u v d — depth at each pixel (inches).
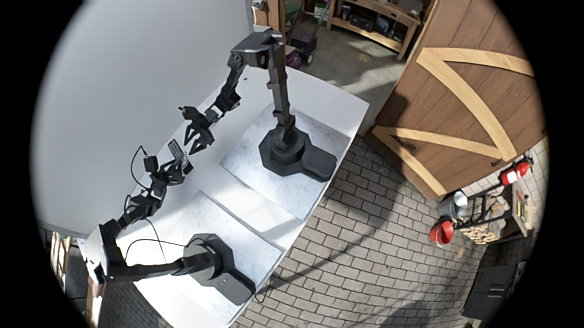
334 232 50.07
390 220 50.84
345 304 39.99
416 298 37.42
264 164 25.59
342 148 27.07
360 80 76.79
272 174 25.36
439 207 50.68
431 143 38.37
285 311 39.62
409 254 45.31
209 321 16.19
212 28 22.70
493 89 14.50
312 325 37.16
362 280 43.18
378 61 85.72
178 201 23.82
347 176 57.50
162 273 10.02
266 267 20.13
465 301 29.65
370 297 40.31
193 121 22.69
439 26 17.02
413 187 55.22
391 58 88.99
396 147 50.23
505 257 26.77
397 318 34.98
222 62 30.30
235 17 24.90
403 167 54.10
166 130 26.97
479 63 14.29
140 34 12.60
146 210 13.78
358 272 44.42
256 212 23.57
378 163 59.23
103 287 20.76
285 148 22.64
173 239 20.95
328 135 27.99
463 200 43.26
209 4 18.46
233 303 16.10
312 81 33.75
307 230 50.49
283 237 22.22
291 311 39.62
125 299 32.69
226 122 29.60
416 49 26.24
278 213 23.55
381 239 48.40
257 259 20.56
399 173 57.61
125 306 30.94
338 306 39.85
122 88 14.86
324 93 32.36
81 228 12.32
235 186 25.03
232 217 22.83
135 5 8.77
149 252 19.91
